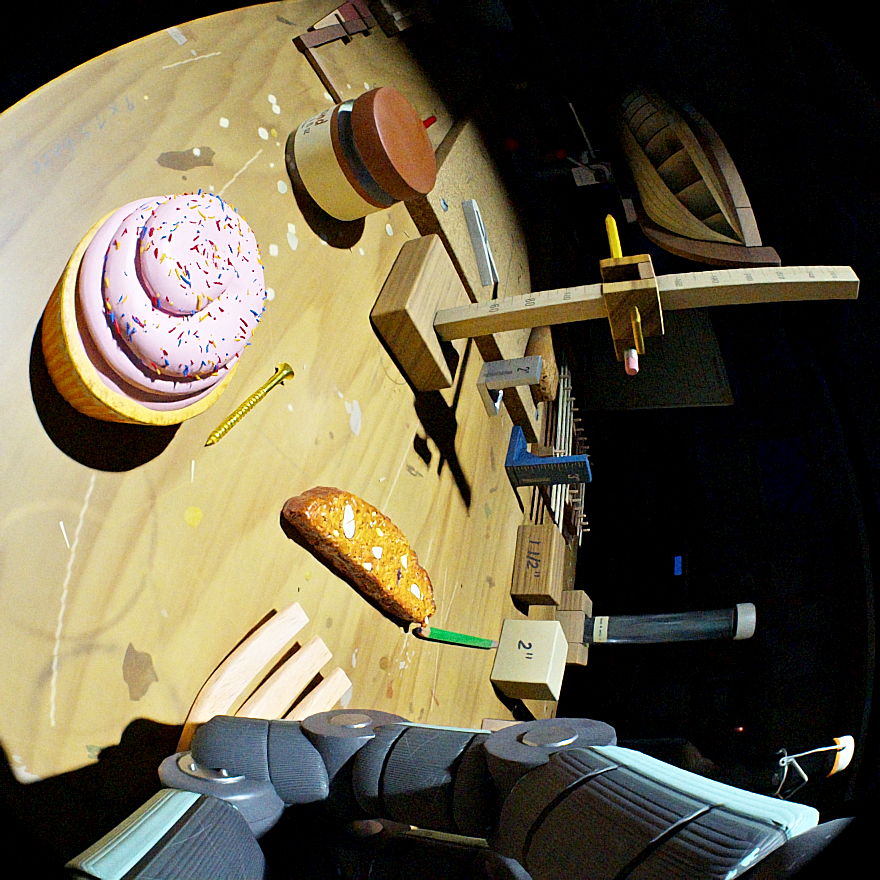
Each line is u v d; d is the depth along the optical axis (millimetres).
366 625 228
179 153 138
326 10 218
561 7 1537
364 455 242
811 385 2396
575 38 1685
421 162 210
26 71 406
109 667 105
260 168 180
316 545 195
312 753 76
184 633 134
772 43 1182
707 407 2733
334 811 72
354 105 176
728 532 2206
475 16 580
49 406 100
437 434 318
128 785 93
